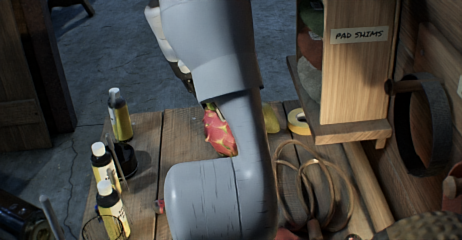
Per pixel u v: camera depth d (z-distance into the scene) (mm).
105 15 3934
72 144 2492
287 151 1006
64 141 2515
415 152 665
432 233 187
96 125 2624
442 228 189
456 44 562
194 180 444
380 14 726
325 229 814
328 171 931
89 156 2402
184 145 1042
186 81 941
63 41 3571
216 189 438
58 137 2550
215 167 456
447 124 544
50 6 3822
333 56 764
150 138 1069
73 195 2168
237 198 437
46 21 2233
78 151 2440
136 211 885
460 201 530
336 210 858
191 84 942
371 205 821
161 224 855
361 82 795
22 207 1523
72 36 3634
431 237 186
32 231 1483
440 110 547
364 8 719
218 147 980
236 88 443
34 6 2157
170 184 445
